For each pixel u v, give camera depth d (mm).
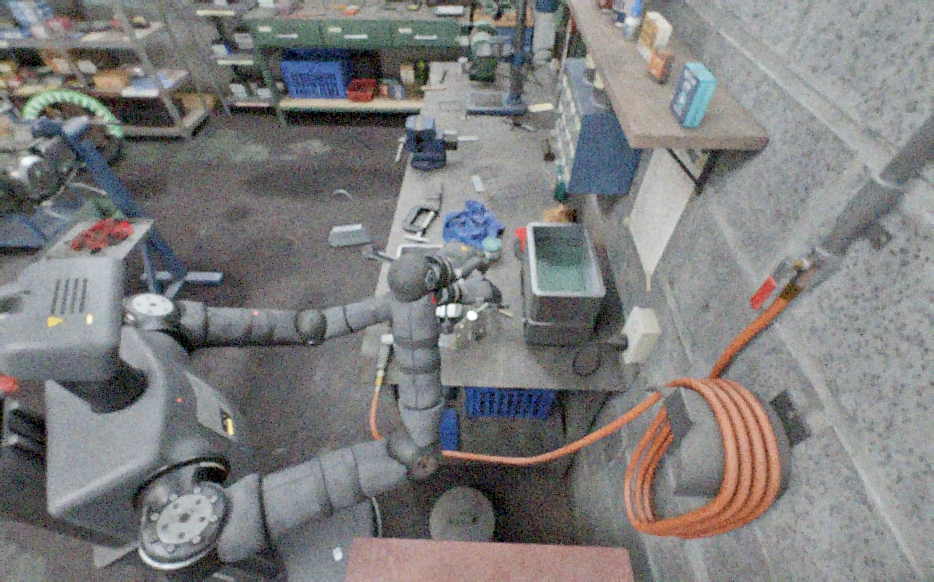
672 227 805
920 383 350
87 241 1882
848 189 424
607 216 1228
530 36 3225
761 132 543
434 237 1409
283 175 3210
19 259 2397
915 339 355
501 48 1827
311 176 3201
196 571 540
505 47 1858
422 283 578
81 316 476
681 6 799
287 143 3539
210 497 563
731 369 611
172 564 512
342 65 3497
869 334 397
